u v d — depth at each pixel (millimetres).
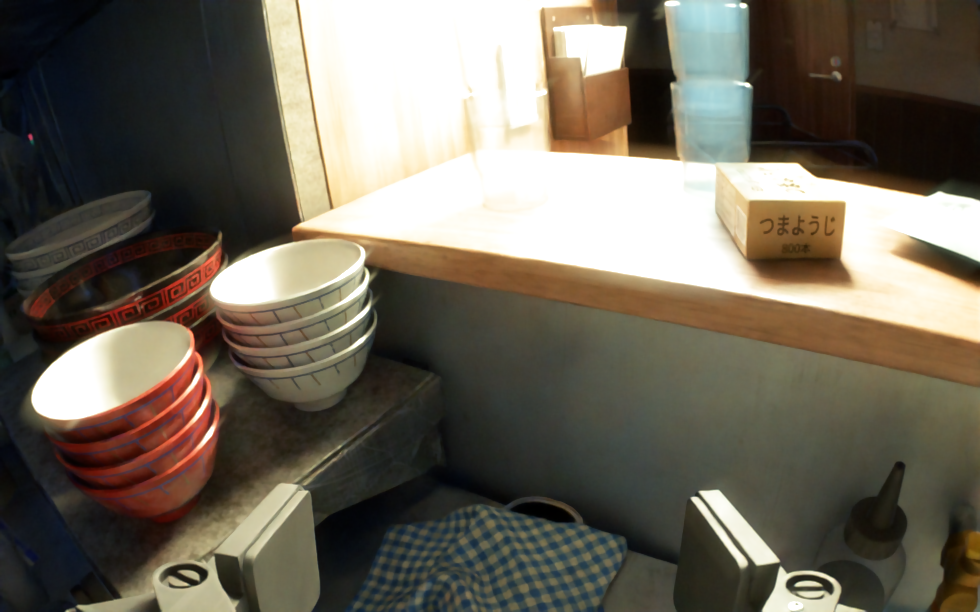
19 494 592
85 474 304
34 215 1129
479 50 719
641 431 431
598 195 512
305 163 544
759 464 382
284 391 438
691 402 395
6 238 905
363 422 463
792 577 91
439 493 569
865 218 411
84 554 346
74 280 511
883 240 369
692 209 457
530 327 450
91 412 363
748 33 2162
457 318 491
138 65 628
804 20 1989
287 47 494
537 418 488
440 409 527
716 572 107
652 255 382
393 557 488
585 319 418
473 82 723
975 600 227
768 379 353
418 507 555
